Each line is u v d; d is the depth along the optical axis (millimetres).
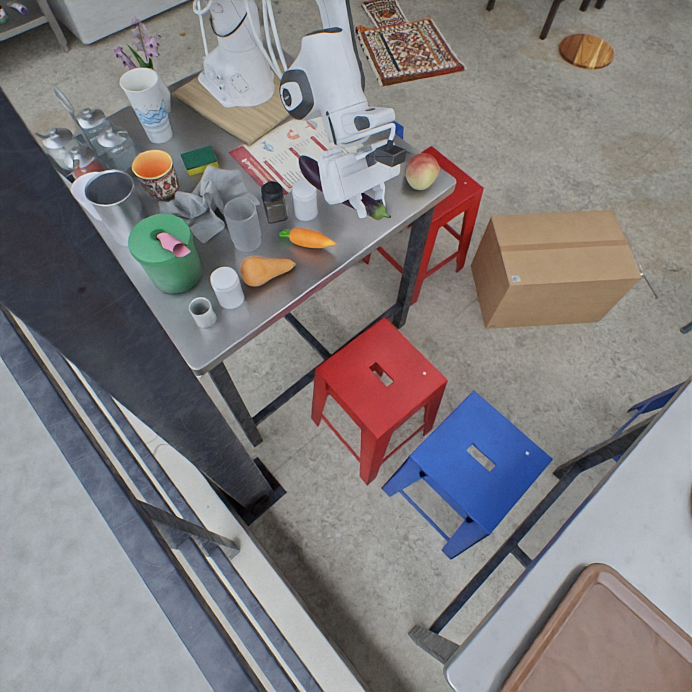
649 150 2339
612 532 842
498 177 2247
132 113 1316
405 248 2054
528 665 737
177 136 1277
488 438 1223
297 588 1465
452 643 963
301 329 1675
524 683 739
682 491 875
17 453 1645
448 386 1770
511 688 723
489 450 1209
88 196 1011
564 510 1577
